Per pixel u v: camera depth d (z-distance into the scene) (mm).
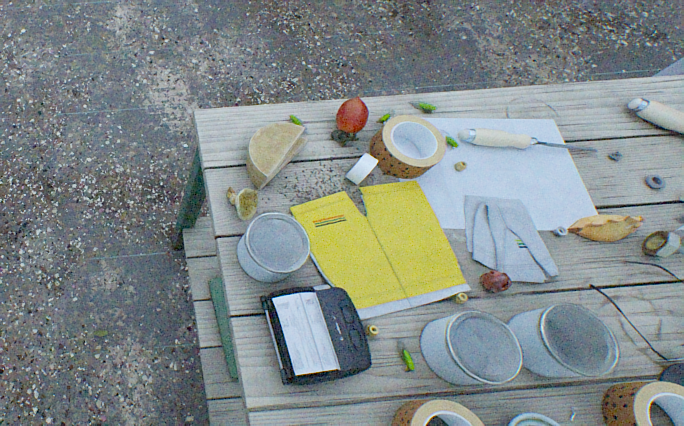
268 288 773
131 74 1913
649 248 780
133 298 1504
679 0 2040
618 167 861
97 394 1379
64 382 1396
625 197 834
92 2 2100
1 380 1401
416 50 1942
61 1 2107
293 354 671
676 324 736
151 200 1656
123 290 1516
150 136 1777
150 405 1364
